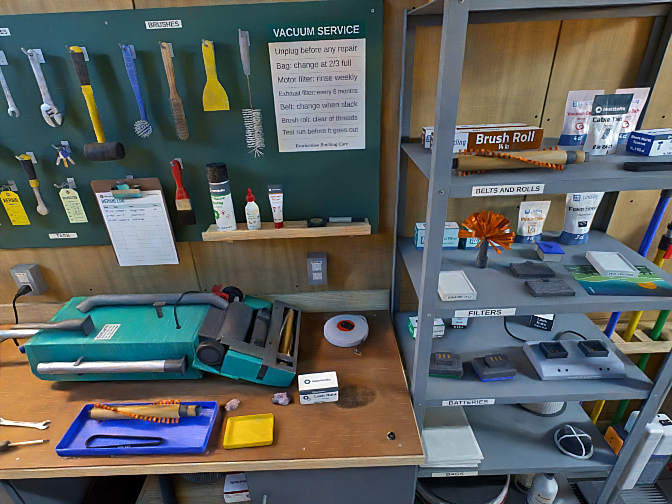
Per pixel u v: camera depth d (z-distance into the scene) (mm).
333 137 1222
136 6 1069
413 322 1411
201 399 1173
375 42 1099
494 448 1398
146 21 1068
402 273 1486
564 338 1380
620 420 1887
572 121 1094
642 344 1495
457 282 1081
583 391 1167
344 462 993
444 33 721
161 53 1106
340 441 1027
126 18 1065
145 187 1255
